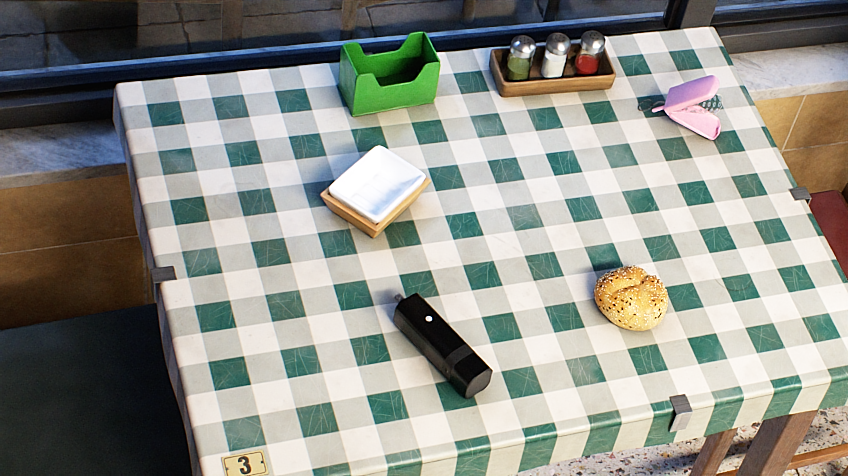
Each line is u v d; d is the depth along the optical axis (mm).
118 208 2630
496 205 2237
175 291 2026
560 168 2309
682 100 2367
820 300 2259
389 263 2131
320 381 1989
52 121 2459
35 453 2163
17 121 2433
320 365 2004
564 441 2039
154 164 2149
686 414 2085
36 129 2453
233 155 2189
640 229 2269
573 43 2437
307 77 2313
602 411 2055
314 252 2114
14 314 2749
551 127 2358
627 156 2355
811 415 2347
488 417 2010
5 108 2404
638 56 2498
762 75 2903
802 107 3086
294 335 2024
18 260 2644
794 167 3242
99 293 2785
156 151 2164
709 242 2282
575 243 2225
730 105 2474
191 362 1965
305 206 2160
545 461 2063
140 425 2226
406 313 2031
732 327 2192
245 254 2087
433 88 2310
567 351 2103
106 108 2477
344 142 2249
